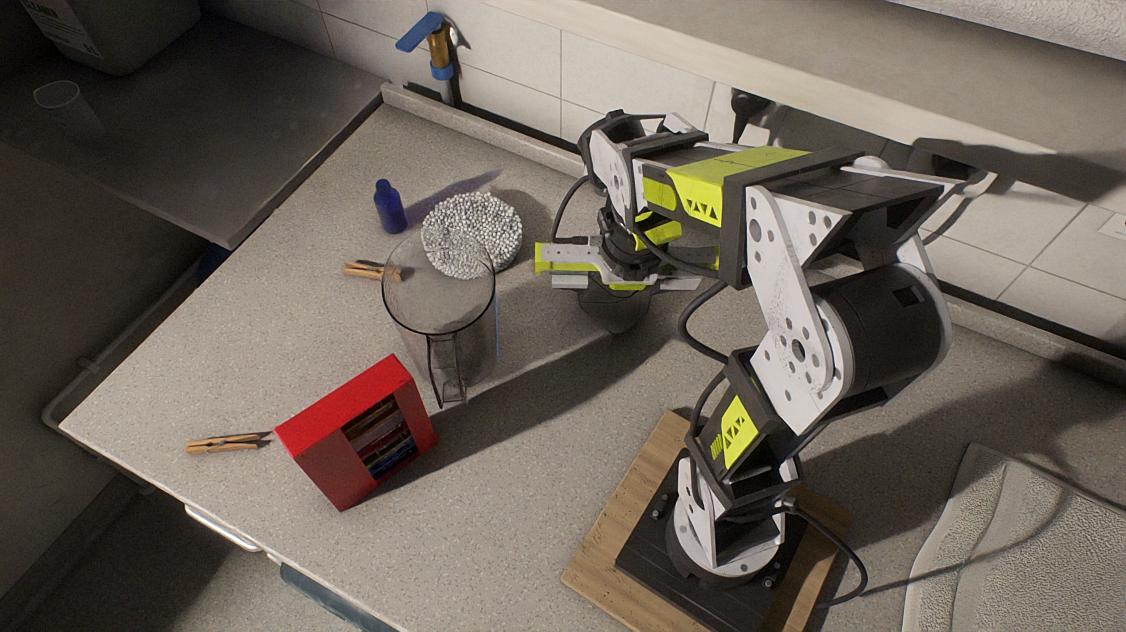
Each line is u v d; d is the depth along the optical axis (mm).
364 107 1027
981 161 389
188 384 777
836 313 315
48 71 1054
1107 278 750
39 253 1215
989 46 413
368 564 676
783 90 413
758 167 360
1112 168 361
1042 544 693
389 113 1019
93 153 965
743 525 584
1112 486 730
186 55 1081
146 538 1593
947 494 722
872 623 654
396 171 957
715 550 567
